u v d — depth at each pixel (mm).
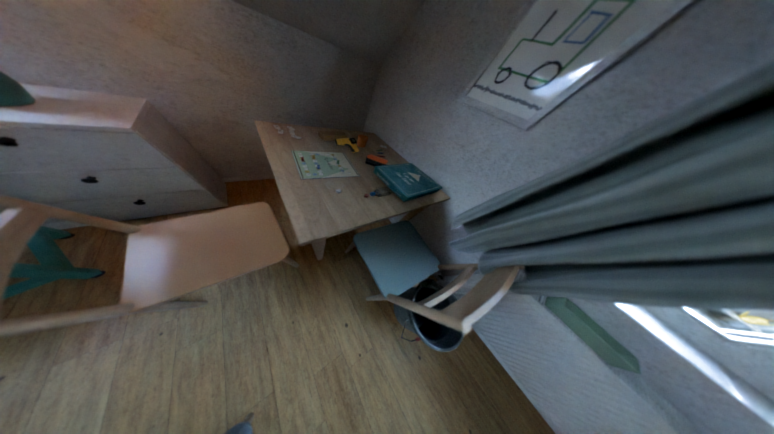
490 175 642
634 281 295
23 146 451
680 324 446
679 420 407
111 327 578
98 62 543
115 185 640
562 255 336
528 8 419
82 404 467
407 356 780
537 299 555
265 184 1295
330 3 596
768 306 211
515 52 469
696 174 194
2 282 270
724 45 273
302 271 910
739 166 174
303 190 527
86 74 553
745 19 257
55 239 696
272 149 639
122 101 593
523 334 628
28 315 544
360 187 637
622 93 361
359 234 764
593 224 289
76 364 508
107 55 539
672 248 228
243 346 642
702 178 191
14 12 426
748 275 218
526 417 753
